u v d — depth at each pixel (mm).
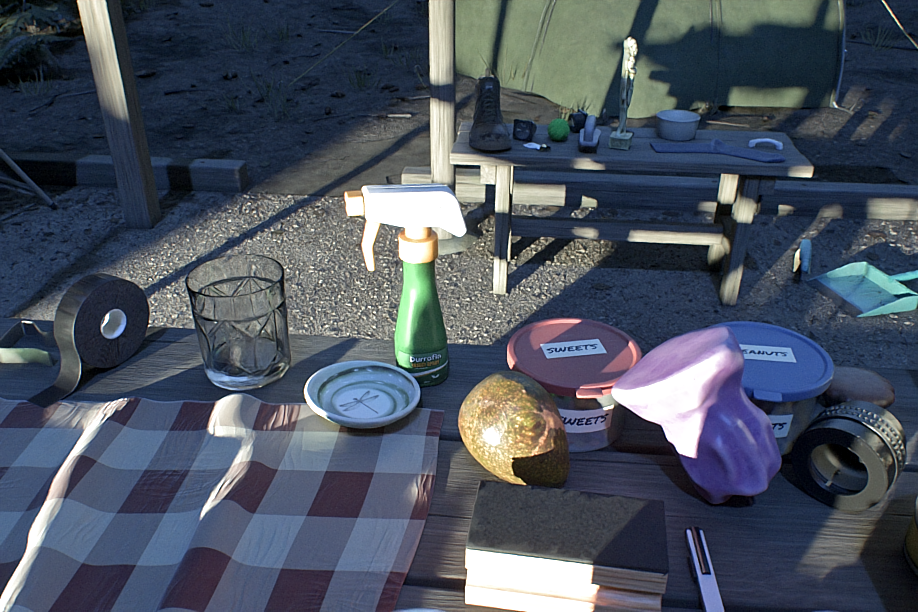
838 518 579
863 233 2919
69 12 5460
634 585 478
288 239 2852
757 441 553
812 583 526
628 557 477
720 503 592
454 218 658
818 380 613
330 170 3486
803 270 2495
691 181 3087
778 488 607
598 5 4261
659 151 2284
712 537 562
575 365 632
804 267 2505
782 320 2356
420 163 3559
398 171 3476
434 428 668
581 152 2274
